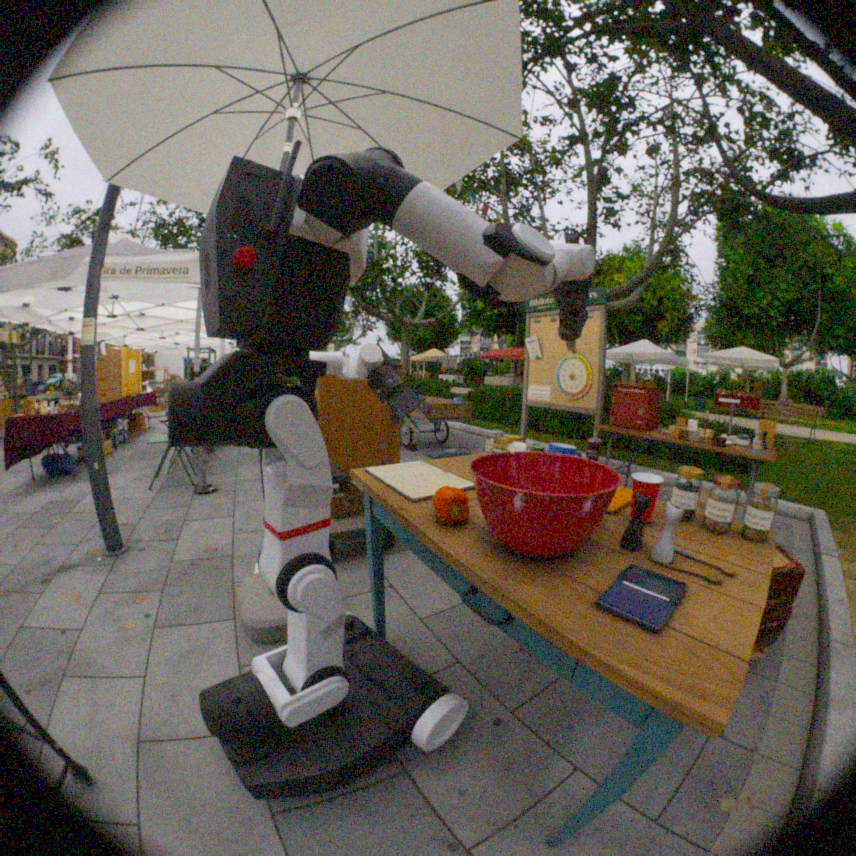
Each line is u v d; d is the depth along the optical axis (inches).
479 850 13.29
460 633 47.91
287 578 21.89
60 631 22.88
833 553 42.59
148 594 41.82
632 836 11.54
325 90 38.63
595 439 36.05
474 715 31.51
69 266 55.06
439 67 30.69
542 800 18.58
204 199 53.02
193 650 33.70
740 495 94.85
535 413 227.48
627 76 94.60
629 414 78.88
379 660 33.38
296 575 21.78
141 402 168.58
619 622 13.96
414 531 26.52
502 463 27.77
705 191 164.87
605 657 11.67
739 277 429.64
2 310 51.66
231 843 9.18
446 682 37.30
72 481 78.17
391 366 37.90
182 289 147.37
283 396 20.39
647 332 796.22
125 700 19.72
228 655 35.25
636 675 10.21
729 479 22.26
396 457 69.93
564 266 20.77
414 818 17.01
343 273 20.65
